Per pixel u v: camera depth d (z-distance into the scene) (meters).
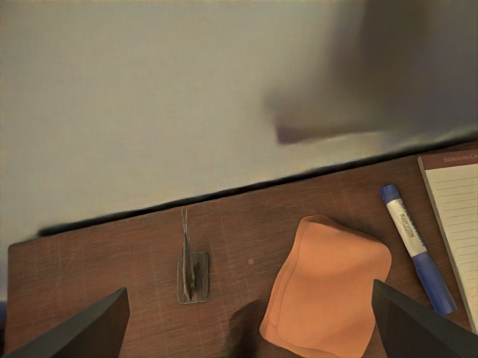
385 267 0.337
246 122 0.294
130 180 0.328
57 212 0.344
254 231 0.364
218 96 0.256
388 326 0.112
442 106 0.365
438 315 0.100
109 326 0.102
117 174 0.313
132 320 0.324
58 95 0.215
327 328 0.312
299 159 0.383
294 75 0.258
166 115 0.259
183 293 0.332
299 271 0.329
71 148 0.263
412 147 0.441
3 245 0.377
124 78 0.217
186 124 0.275
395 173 0.403
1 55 0.182
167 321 0.326
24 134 0.236
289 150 0.359
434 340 0.090
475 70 0.320
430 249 0.374
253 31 0.212
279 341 0.319
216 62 0.226
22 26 0.171
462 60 0.300
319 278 0.329
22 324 0.314
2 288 0.497
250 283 0.345
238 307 0.336
